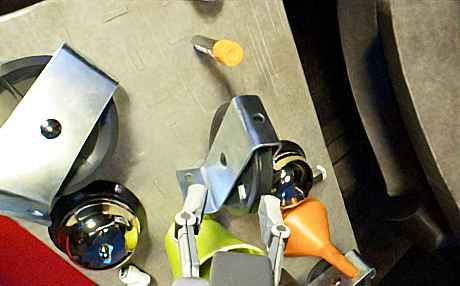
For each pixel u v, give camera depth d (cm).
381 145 54.0
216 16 27.3
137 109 24.7
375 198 150.9
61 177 17.9
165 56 25.3
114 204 22.8
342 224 49.9
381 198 154.8
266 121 24.2
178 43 25.7
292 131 37.3
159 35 24.4
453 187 34.8
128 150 24.9
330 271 45.9
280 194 32.9
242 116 23.6
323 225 40.0
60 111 17.8
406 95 36.7
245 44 30.2
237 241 26.8
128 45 22.9
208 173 29.2
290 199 33.7
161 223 28.7
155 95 25.5
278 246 16.8
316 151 41.1
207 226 28.5
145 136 25.8
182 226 16.1
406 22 35.5
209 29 27.3
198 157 29.9
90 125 19.5
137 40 23.3
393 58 37.3
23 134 16.0
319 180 40.7
